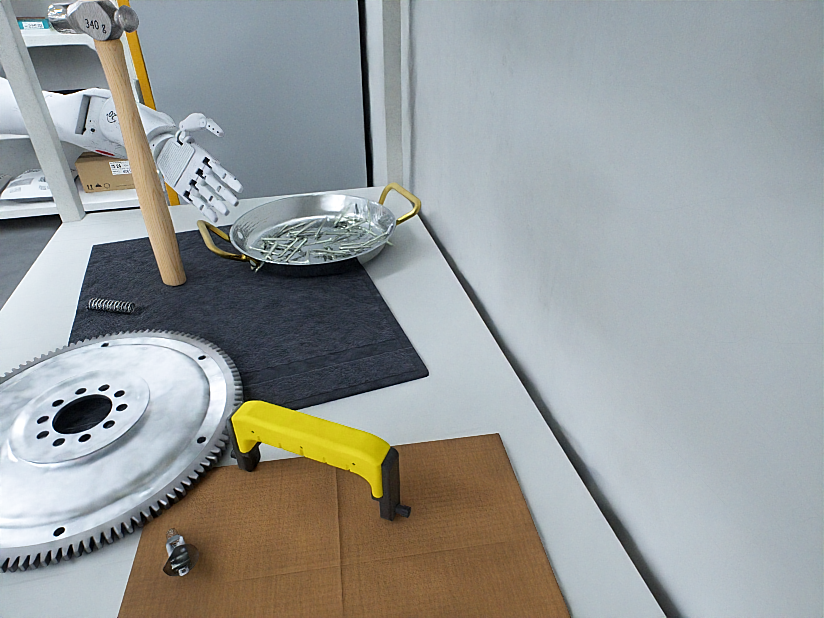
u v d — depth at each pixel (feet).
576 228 1.479
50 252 2.651
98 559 1.308
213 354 1.883
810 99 0.785
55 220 10.340
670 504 1.233
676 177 1.075
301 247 2.605
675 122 1.057
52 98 3.032
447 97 2.430
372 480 1.279
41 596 1.233
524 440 1.613
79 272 2.482
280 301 2.238
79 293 2.329
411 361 1.905
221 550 1.310
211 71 3.988
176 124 4.123
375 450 1.266
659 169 1.120
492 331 2.256
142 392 1.683
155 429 1.576
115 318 2.144
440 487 1.458
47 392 1.694
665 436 1.218
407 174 3.429
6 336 2.072
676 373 1.153
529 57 1.614
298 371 1.865
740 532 1.033
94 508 1.376
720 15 0.920
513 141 1.804
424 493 1.443
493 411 1.715
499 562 1.279
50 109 3.008
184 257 2.567
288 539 1.333
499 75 1.844
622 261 1.290
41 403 1.663
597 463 1.537
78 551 1.294
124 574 1.276
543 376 1.818
